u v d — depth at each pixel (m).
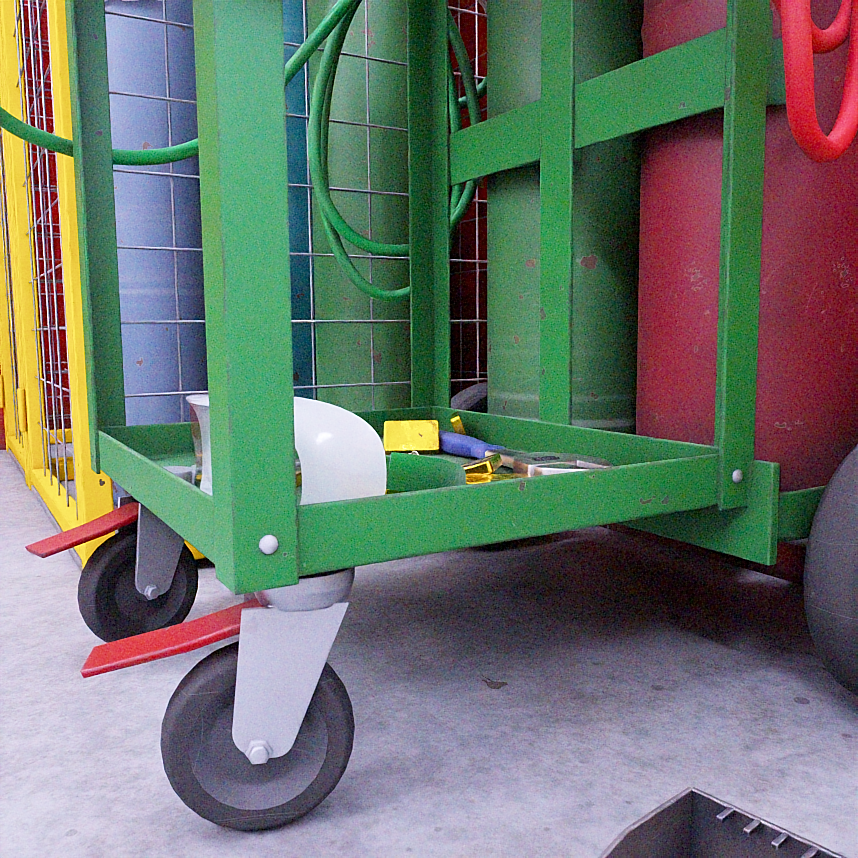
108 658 0.408
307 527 0.383
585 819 0.440
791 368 0.577
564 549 0.979
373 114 1.082
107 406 0.707
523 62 0.754
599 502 0.475
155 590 0.670
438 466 0.451
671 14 0.600
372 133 1.085
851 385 0.589
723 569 0.892
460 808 0.452
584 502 0.469
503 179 0.786
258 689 0.413
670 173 0.610
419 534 0.415
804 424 0.581
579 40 0.731
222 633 0.409
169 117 0.860
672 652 0.665
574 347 0.762
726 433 0.521
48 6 0.829
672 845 0.375
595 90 0.640
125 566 0.668
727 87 0.532
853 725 0.541
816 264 0.569
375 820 0.441
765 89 0.510
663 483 0.500
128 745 0.524
